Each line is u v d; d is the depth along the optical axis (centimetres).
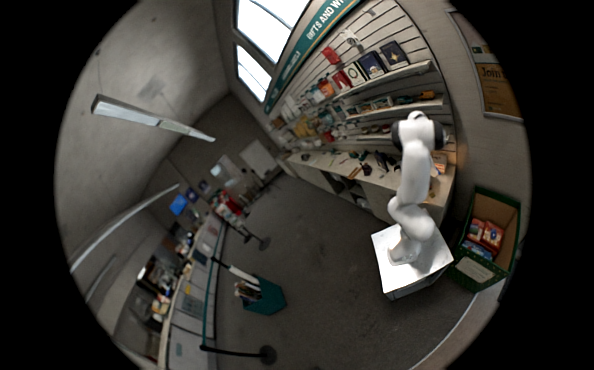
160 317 83.5
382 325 64.0
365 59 60.4
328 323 98.8
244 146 572.4
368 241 156.7
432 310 39.5
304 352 74.6
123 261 165.0
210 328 137.2
